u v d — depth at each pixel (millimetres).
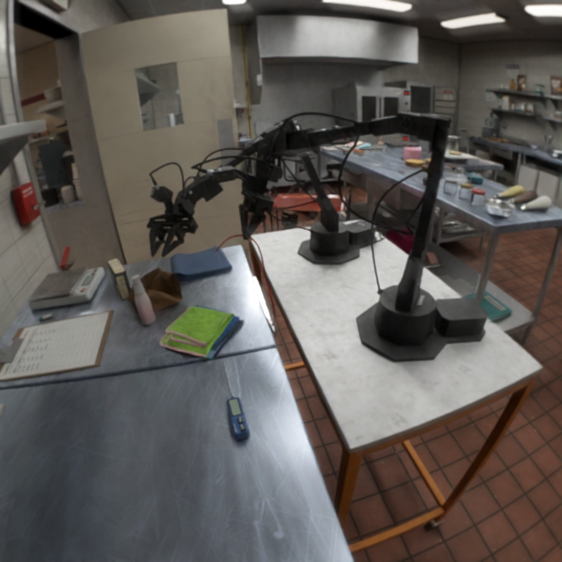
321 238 1013
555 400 1406
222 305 844
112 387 606
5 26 754
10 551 291
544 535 832
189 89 1902
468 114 5475
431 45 4970
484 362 594
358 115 4543
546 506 940
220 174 658
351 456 485
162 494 416
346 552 335
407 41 3944
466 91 5322
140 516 383
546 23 2468
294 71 4847
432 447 1336
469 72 5065
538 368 553
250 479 438
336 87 5110
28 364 658
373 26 3767
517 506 991
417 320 621
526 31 3112
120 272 859
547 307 2129
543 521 888
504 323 1706
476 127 5373
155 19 1621
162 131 1994
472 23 3337
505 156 4179
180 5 3026
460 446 1312
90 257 2381
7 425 503
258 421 531
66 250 1225
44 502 380
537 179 3648
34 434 493
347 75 5035
